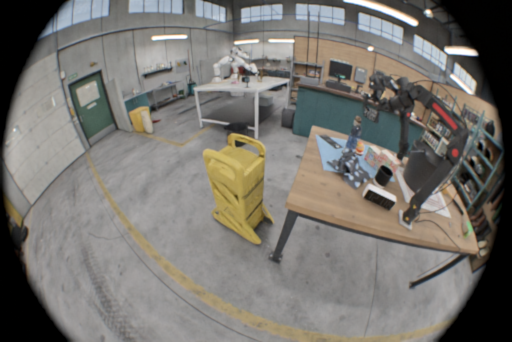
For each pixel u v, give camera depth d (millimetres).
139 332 423
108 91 2609
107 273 721
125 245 1004
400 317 378
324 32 4785
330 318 616
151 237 1130
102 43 1706
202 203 1486
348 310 629
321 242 1135
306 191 585
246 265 1016
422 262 672
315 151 811
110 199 1418
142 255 972
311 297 779
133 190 1578
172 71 4669
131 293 671
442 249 267
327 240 1142
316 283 862
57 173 1655
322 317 637
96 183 1629
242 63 2382
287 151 2217
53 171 1512
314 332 553
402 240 375
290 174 1825
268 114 2815
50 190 1285
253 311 730
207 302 764
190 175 1816
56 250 552
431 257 650
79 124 2157
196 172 1861
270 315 702
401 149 705
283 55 6596
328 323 588
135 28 2337
